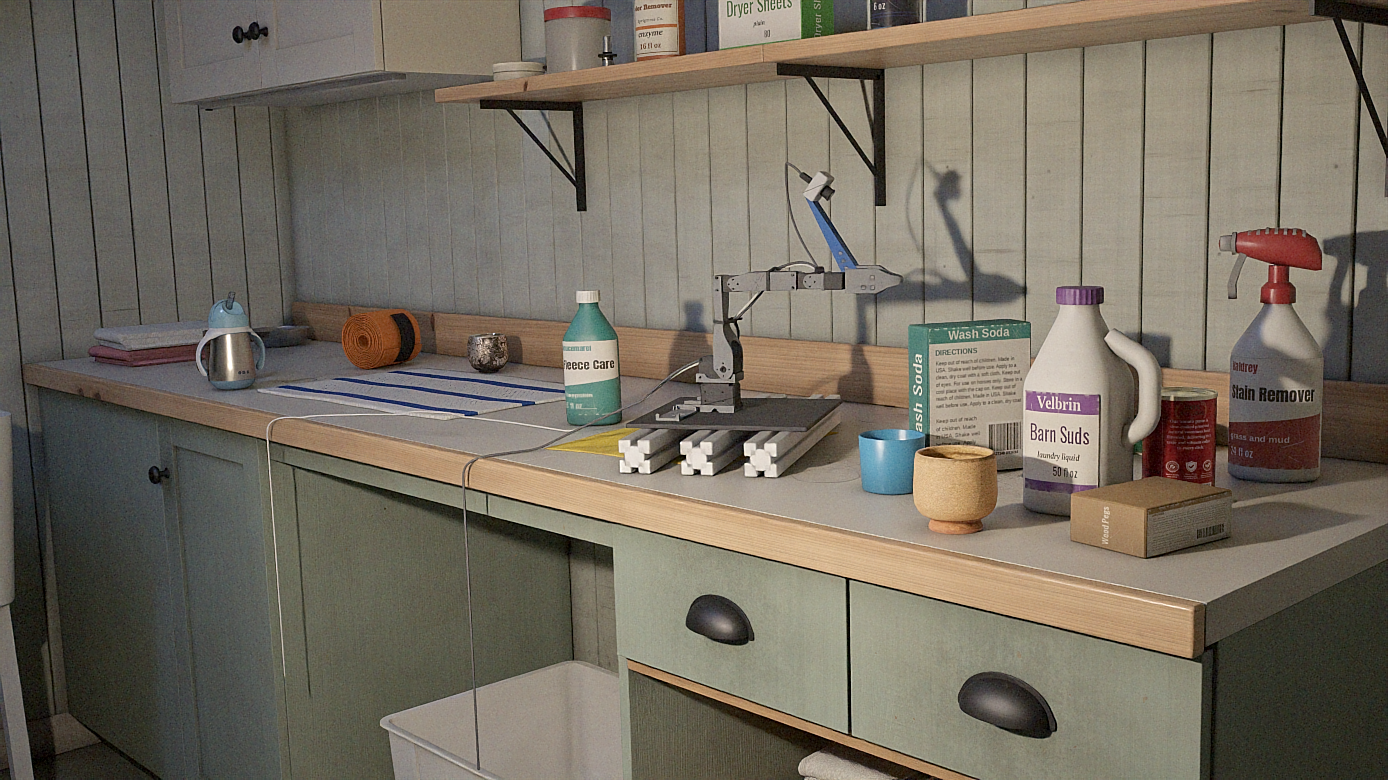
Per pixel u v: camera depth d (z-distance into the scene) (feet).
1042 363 4.544
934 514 4.338
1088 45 5.914
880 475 4.932
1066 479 4.504
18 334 10.119
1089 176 6.047
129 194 10.567
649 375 8.261
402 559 8.287
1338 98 5.245
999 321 5.294
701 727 5.831
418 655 8.418
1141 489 4.234
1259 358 4.916
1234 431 5.025
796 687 4.752
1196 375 5.727
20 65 9.951
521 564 8.883
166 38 10.295
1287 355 4.875
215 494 8.155
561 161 8.739
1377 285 5.221
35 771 10.225
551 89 7.449
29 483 10.229
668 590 5.190
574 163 8.646
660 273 8.177
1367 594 4.300
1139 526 4.009
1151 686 3.752
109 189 10.440
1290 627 3.946
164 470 8.564
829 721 4.655
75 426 9.690
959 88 6.490
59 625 10.458
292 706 7.881
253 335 8.423
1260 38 5.434
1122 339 4.480
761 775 6.106
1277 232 4.904
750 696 4.927
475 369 8.978
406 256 10.208
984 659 4.152
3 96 9.893
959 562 4.068
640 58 7.190
